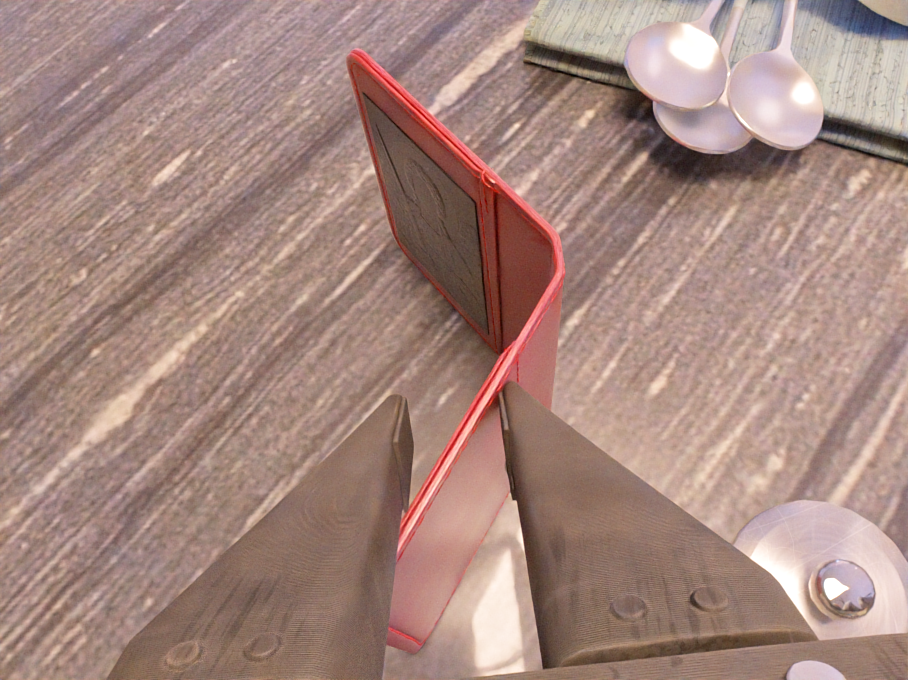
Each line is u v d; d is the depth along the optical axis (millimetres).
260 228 345
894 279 311
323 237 340
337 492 135
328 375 310
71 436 306
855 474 277
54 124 383
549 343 212
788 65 328
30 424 310
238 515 287
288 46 396
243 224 347
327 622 98
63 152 374
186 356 319
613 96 365
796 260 318
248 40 400
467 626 264
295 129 370
